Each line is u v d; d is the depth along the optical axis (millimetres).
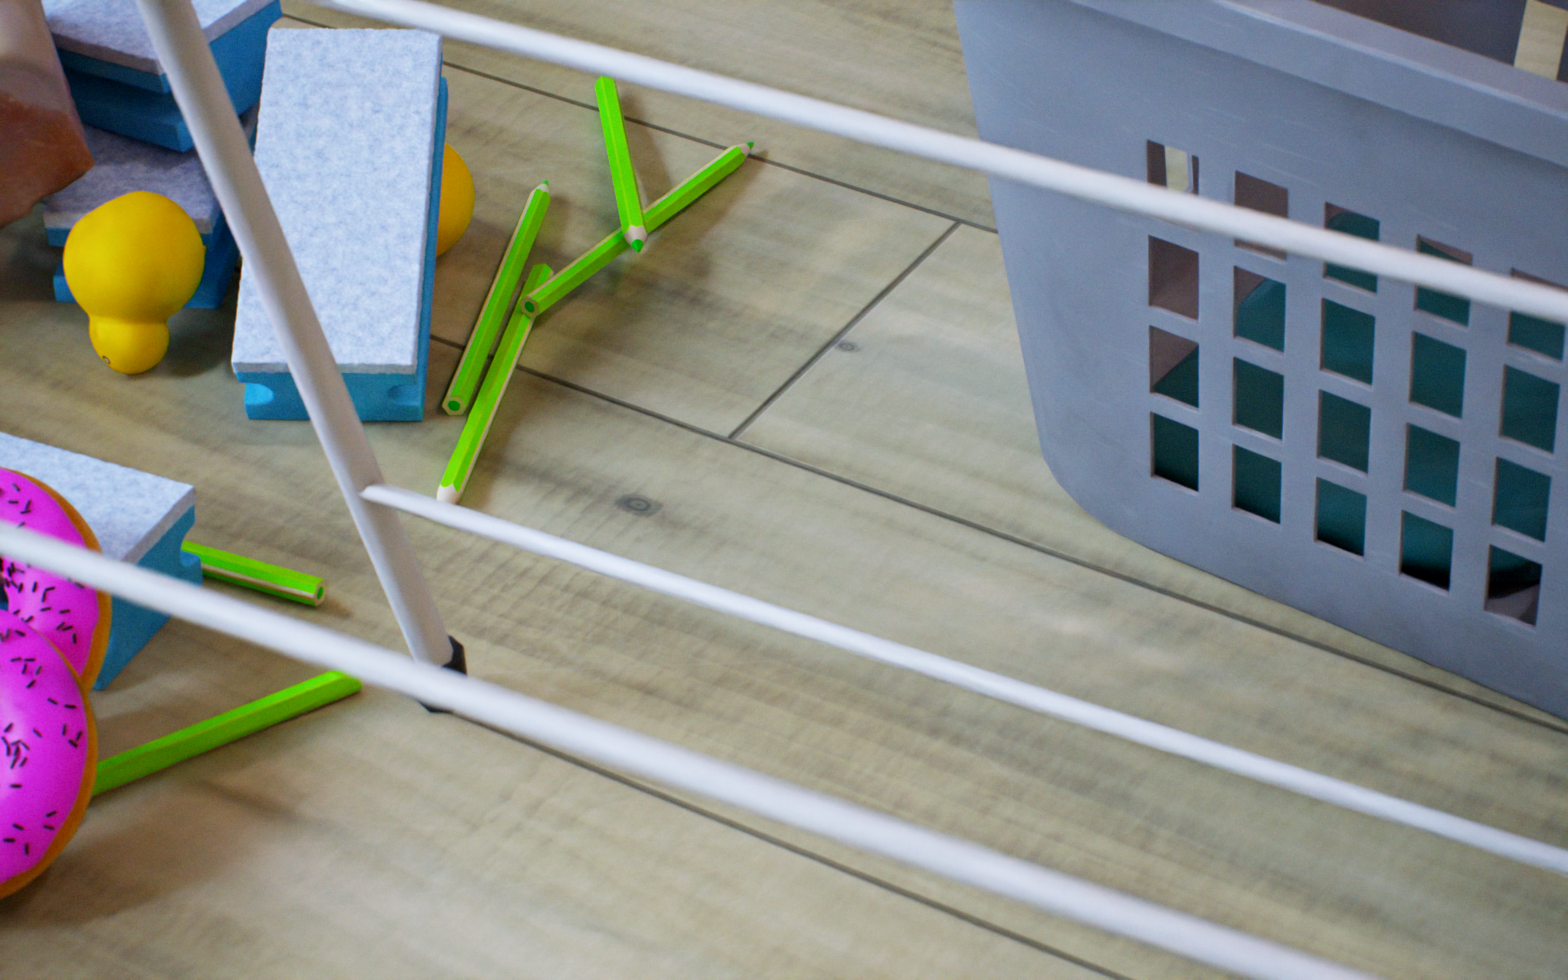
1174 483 1253
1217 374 1200
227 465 1322
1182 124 1136
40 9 1351
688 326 1405
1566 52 1410
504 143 1524
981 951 1107
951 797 1169
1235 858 1145
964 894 1129
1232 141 1127
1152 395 1227
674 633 1240
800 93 1564
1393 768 1184
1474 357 1121
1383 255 785
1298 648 1237
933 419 1353
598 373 1376
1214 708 1209
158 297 1347
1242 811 1165
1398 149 1085
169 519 1224
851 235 1464
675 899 1126
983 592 1262
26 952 1100
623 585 1263
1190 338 1197
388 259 1331
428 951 1104
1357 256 787
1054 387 1268
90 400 1357
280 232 1009
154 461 1324
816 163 1513
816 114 836
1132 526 1280
